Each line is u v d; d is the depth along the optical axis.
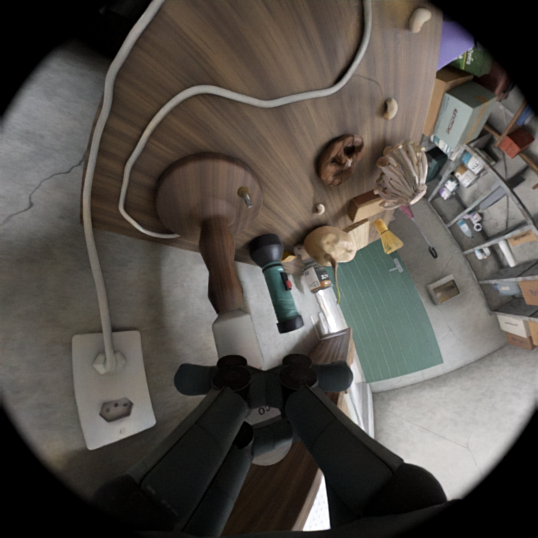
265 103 0.093
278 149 0.143
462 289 0.960
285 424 0.056
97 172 0.088
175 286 0.219
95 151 0.069
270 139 0.130
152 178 0.123
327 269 1.647
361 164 0.187
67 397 0.054
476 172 0.540
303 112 0.109
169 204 0.137
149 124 0.078
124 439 0.071
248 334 0.111
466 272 0.954
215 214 0.152
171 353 0.166
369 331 1.278
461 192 0.957
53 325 0.071
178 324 0.195
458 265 1.015
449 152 0.689
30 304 0.057
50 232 0.088
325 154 0.153
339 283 1.544
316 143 0.144
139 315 0.155
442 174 1.105
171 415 0.122
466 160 0.574
